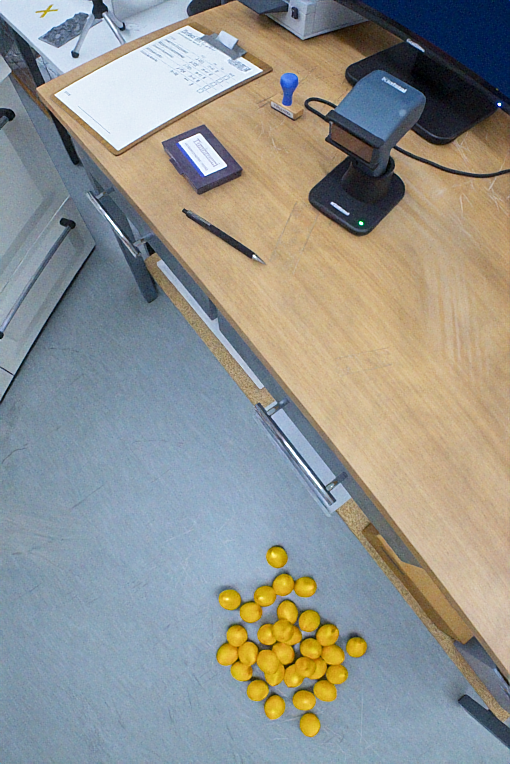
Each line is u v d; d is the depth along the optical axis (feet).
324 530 4.177
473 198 1.850
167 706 3.754
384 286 1.726
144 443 4.375
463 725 3.663
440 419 1.597
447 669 3.821
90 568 4.076
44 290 4.220
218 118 1.951
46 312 4.490
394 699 3.760
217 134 1.923
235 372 3.899
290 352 1.657
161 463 4.328
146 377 4.537
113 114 1.949
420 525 1.504
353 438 1.580
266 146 1.904
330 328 1.681
